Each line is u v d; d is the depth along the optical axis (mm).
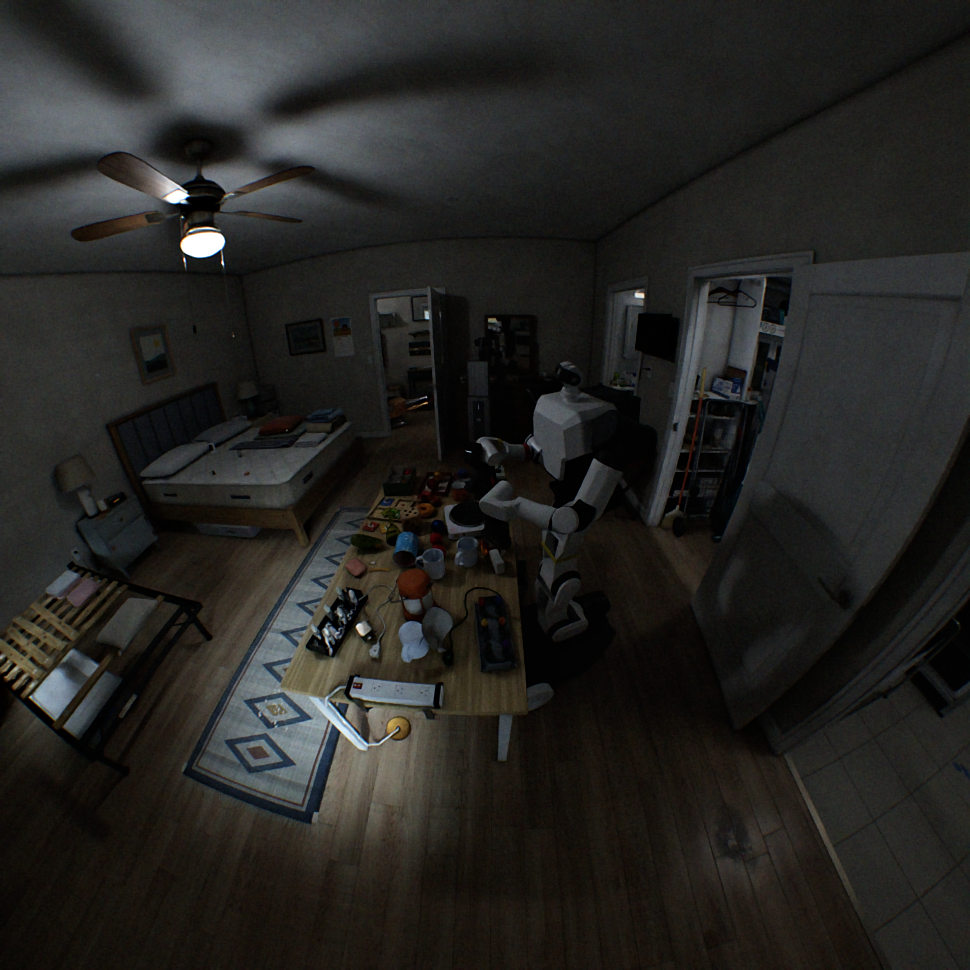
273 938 361
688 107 741
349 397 4391
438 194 2017
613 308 3229
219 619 1672
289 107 737
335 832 770
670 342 2089
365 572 1203
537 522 920
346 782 969
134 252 1489
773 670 920
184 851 514
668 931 402
